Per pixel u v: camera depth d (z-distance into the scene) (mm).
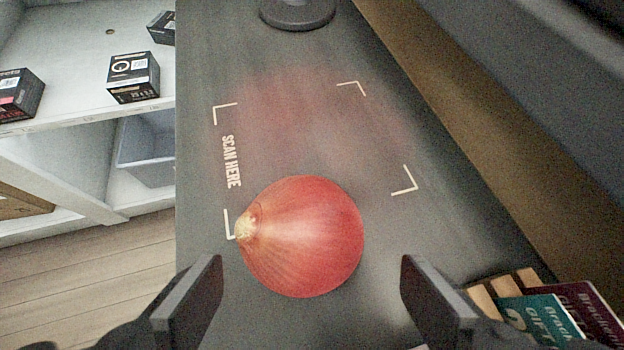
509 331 59
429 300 81
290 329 152
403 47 307
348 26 329
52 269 865
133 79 527
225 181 205
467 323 67
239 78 271
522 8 134
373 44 309
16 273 857
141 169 810
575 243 183
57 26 708
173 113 978
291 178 134
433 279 83
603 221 193
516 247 181
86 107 547
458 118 246
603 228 190
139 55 570
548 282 169
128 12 754
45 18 729
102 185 902
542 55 130
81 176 813
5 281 843
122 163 793
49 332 771
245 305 158
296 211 114
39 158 680
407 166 216
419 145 228
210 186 202
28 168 611
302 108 249
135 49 659
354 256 124
